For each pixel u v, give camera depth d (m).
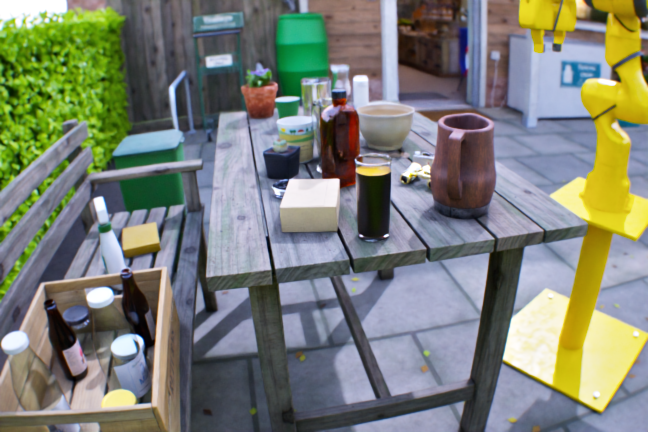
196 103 4.659
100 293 0.760
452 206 0.887
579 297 1.469
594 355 1.502
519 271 1.033
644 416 1.210
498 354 1.133
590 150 3.771
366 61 4.842
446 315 1.830
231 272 0.753
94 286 1.010
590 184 1.348
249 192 1.063
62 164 2.732
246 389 1.504
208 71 4.236
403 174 1.061
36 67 2.369
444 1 16.318
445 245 0.807
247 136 1.507
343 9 4.566
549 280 1.999
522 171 3.293
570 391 1.364
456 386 1.185
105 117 3.777
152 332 1.007
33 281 1.036
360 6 4.584
